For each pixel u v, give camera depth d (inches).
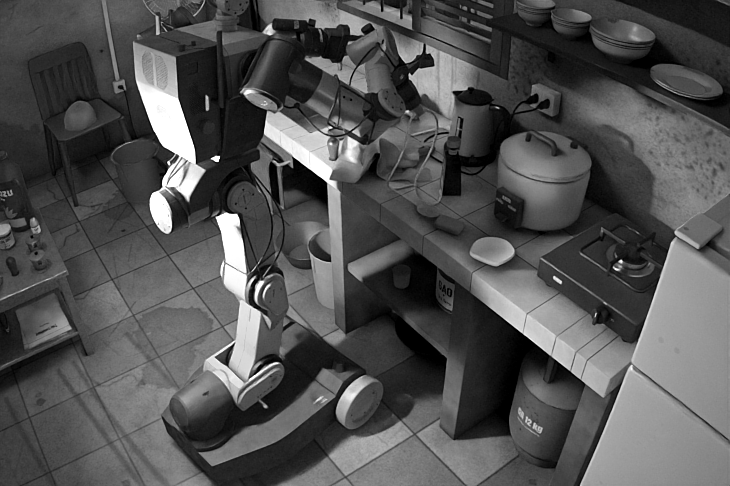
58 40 135.32
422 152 87.02
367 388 87.41
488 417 91.53
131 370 100.16
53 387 97.15
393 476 84.51
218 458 79.51
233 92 57.42
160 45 55.84
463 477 83.87
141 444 88.96
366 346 103.39
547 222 70.42
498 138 87.93
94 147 155.15
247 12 133.00
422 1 89.63
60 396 95.72
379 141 81.36
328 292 107.83
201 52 54.76
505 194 70.59
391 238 100.06
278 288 76.75
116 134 157.14
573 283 61.41
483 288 67.17
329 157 86.40
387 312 109.10
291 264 119.07
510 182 70.08
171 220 62.88
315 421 86.10
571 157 68.17
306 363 90.79
